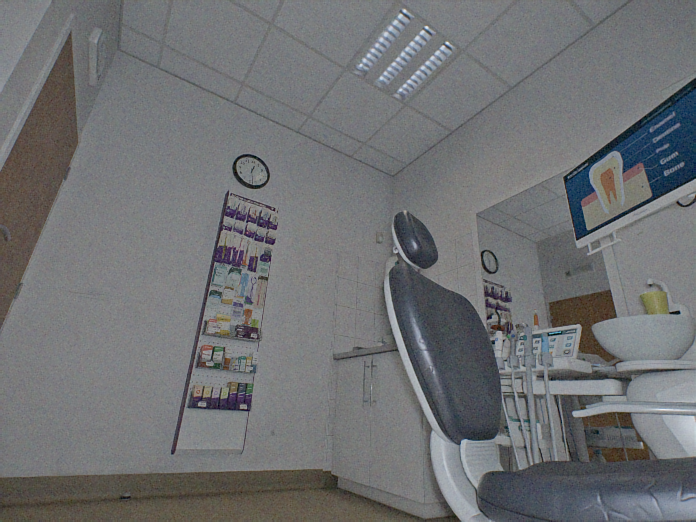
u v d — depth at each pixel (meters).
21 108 1.389
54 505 1.779
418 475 1.955
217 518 1.729
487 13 2.344
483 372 1.029
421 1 2.299
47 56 1.487
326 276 3.145
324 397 2.805
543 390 1.214
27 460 1.841
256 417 2.494
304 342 2.851
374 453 2.288
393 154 3.659
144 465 2.088
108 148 2.492
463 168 3.100
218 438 2.269
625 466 0.821
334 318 3.054
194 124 2.895
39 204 1.923
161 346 2.312
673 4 2.019
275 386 2.627
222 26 2.523
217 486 2.247
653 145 1.113
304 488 2.501
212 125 2.980
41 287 2.075
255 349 2.557
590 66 2.347
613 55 2.236
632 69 2.118
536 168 2.495
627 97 2.102
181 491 2.139
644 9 2.147
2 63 1.224
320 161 3.498
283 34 2.552
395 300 0.883
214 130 2.976
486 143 2.947
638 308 1.802
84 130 2.444
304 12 2.403
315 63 2.751
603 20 2.340
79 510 1.725
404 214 1.174
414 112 3.140
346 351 3.022
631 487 0.507
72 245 2.215
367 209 3.647
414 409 2.098
